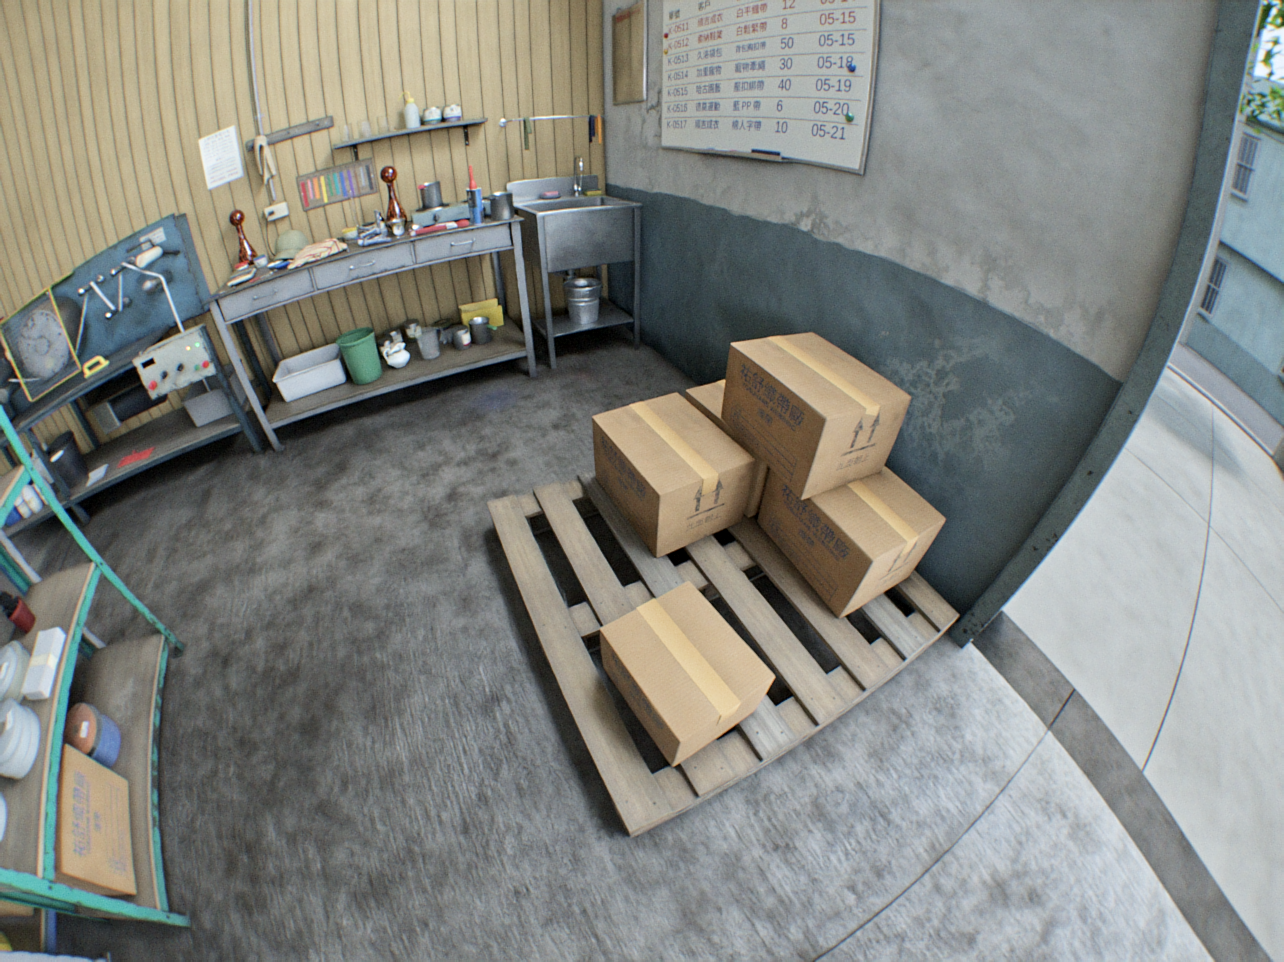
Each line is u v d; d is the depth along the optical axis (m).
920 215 0.978
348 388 2.064
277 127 1.494
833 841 0.829
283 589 1.362
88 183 0.986
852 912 0.690
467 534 1.581
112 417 1.522
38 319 0.964
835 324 1.410
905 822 0.834
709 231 1.829
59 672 0.515
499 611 1.344
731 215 1.666
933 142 0.840
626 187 2.308
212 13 0.851
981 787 0.857
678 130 1.705
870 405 1.023
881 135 0.962
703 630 0.941
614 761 0.905
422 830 0.853
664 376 2.426
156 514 1.620
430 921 0.687
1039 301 0.776
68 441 1.392
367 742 1.006
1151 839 0.523
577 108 2.133
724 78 1.338
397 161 1.925
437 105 1.822
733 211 1.646
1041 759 0.868
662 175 1.970
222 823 0.744
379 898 0.707
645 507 1.282
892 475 1.225
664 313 2.423
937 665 1.154
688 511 1.271
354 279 1.717
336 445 2.001
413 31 1.492
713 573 1.299
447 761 0.992
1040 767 0.851
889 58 0.803
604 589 1.261
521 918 0.718
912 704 1.073
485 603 1.365
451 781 0.954
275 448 1.962
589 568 1.317
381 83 1.613
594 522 1.627
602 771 0.888
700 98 1.497
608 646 0.940
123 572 1.333
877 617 1.162
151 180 1.247
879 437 1.113
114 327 1.424
